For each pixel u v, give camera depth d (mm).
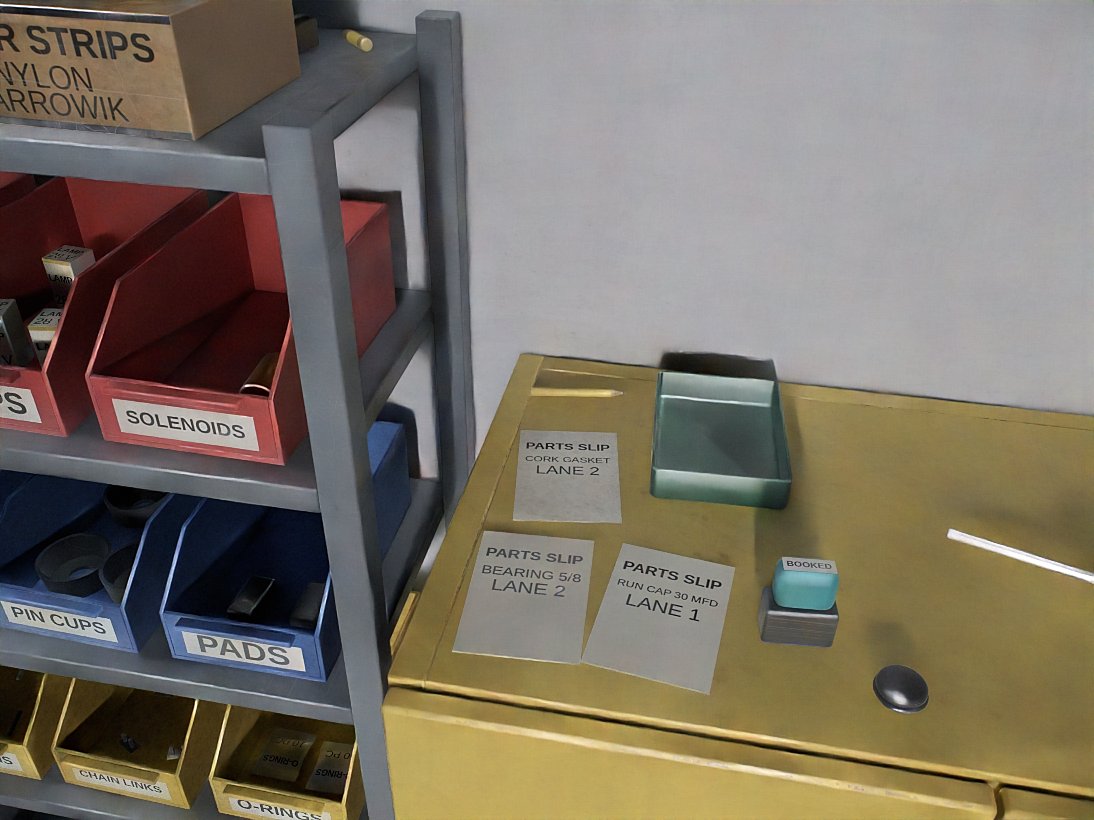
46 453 691
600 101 793
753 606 658
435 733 590
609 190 835
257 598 877
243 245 869
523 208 860
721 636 635
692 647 625
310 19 724
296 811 943
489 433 825
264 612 879
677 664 613
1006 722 581
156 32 516
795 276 848
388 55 723
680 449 805
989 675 611
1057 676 612
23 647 845
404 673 604
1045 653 628
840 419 853
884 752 561
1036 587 679
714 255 851
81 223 897
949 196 784
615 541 712
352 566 697
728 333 892
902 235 810
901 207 797
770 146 788
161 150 536
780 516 739
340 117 625
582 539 713
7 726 1051
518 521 728
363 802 980
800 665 615
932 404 876
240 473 676
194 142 548
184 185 545
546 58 782
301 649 800
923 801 542
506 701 594
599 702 588
